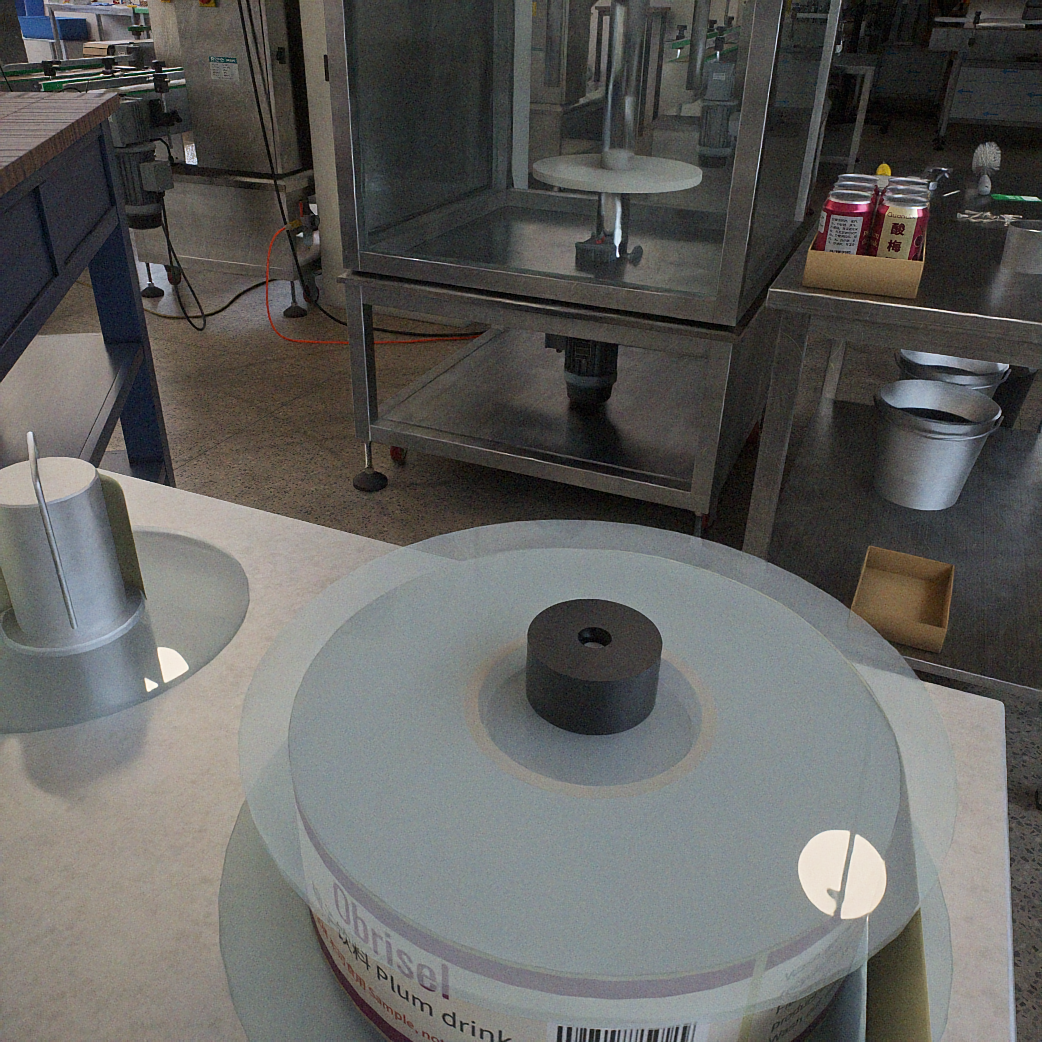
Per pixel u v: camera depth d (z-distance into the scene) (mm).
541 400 2462
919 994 238
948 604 1565
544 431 2293
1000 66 7616
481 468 2513
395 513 2292
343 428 2717
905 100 10946
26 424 1722
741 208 1729
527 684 308
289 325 3504
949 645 1548
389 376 3079
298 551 527
